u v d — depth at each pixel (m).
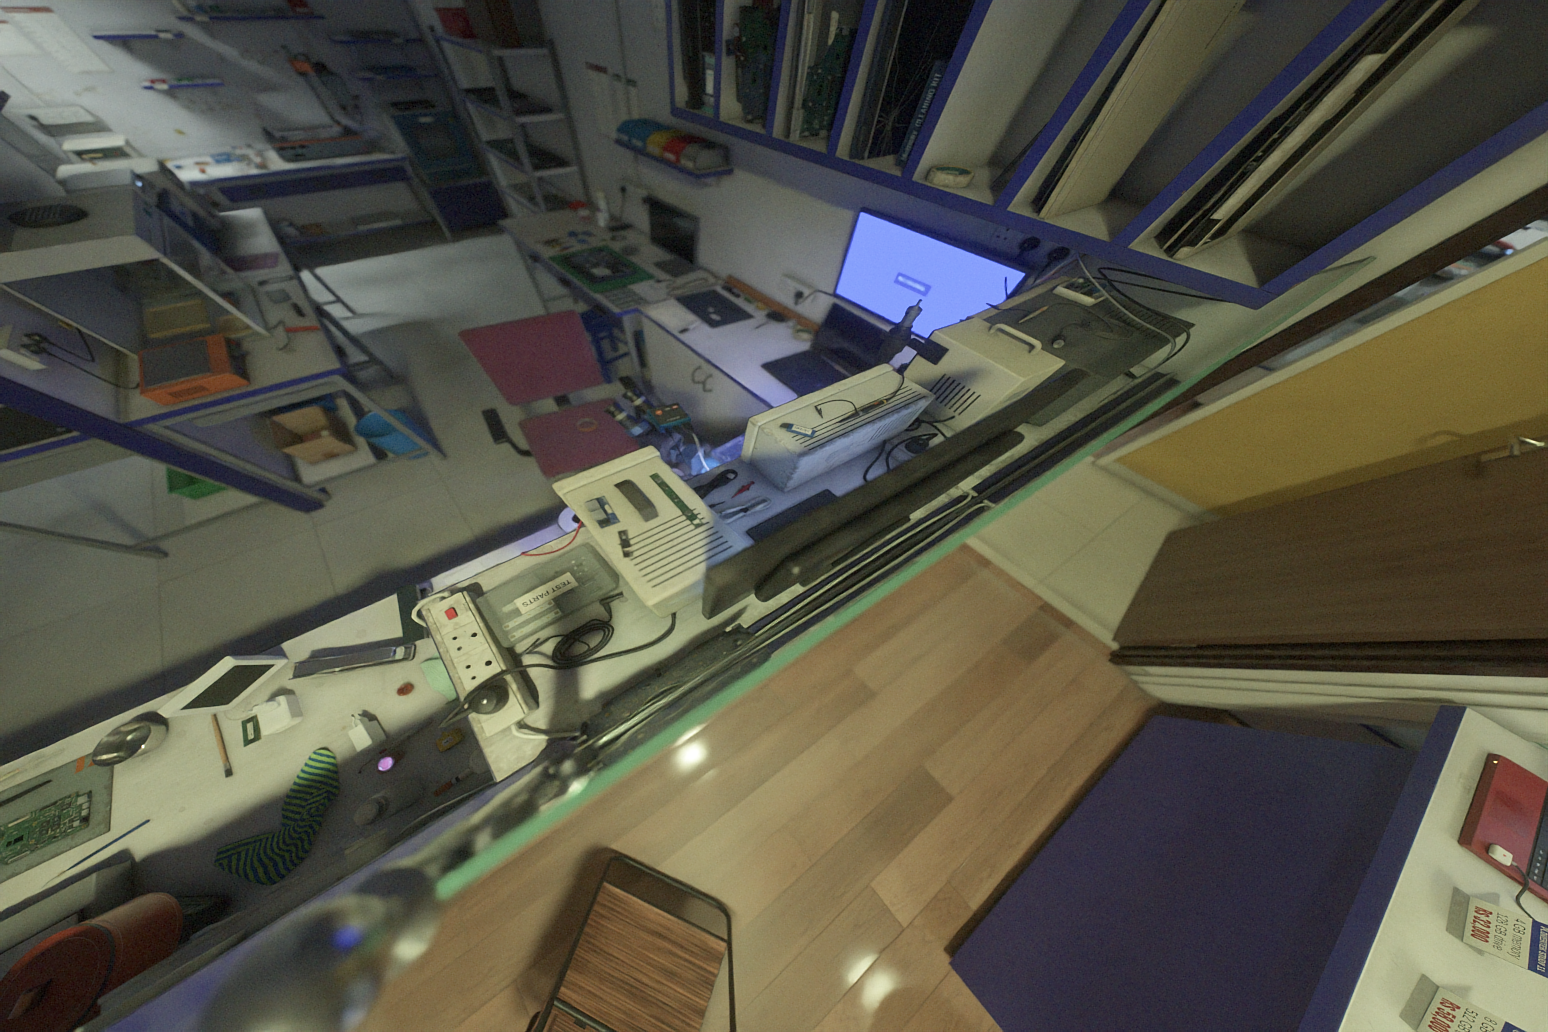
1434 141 0.571
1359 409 1.449
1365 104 0.548
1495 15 0.501
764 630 0.558
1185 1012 0.758
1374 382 1.390
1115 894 1.003
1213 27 0.592
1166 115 0.729
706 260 2.043
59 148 2.644
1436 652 0.913
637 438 0.920
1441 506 1.148
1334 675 1.068
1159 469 2.041
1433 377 1.298
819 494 0.702
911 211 1.163
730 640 0.512
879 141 0.929
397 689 0.862
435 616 0.534
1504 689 0.850
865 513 0.382
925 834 1.281
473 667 0.497
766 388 1.521
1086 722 1.484
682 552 0.438
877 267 1.266
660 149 1.589
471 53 2.795
